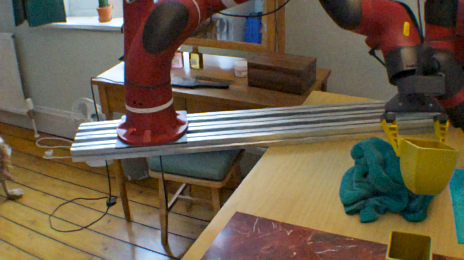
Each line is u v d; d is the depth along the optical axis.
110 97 2.019
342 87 2.211
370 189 1.089
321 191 1.180
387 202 1.078
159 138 1.330
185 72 2.009
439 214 1.068
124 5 1.209
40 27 2.836
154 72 1.248
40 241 2.217
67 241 2.221
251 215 1.107
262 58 1.833
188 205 2.428
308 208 1.123
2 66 3.043
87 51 2.757
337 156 1.321
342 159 1.306
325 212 1.106
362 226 1.053
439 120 0.890
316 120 1.430
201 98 1.802
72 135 3.114
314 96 1.675
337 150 1.349
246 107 1.761
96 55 2.742
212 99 1.783
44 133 3.233
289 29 2.190
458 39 1.292
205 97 1.792
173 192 2.569
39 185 2.657
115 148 1.317
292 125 1.429
